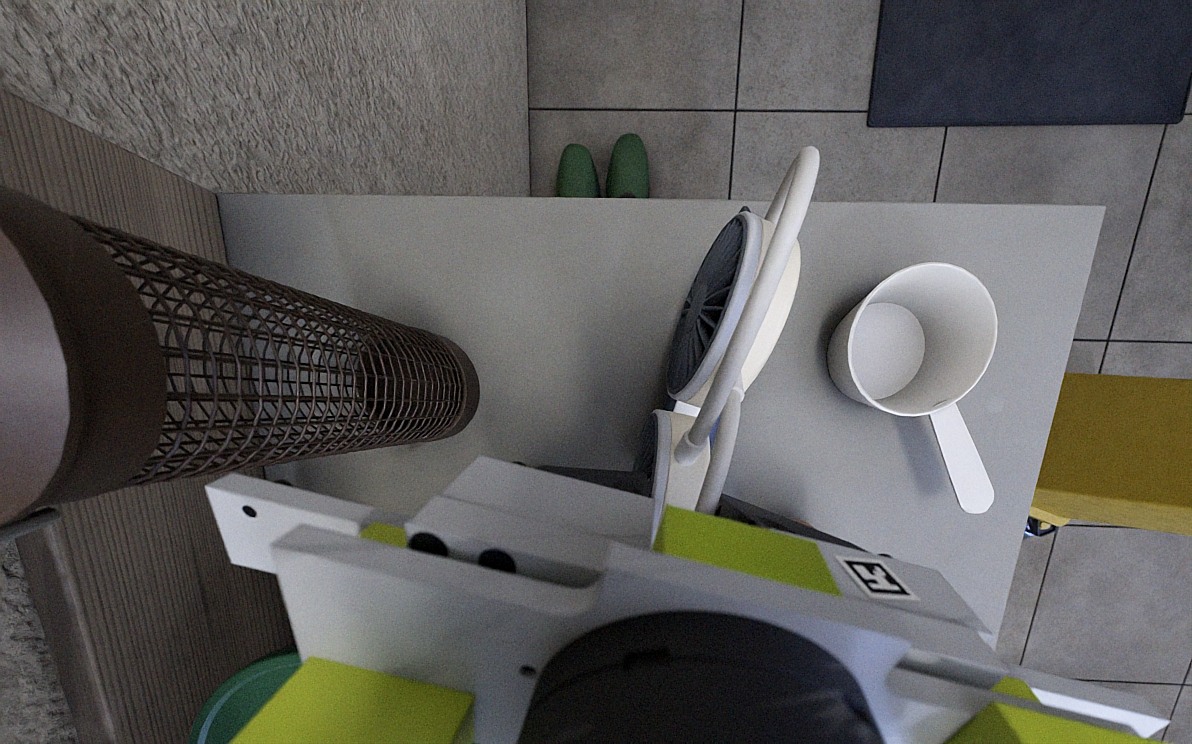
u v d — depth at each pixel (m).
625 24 0.940
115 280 0.087
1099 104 0.937
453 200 0.247
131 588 0.215
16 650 0.202
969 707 0.065
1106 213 0.989
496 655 0.068
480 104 0.717
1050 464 0.820
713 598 0.057
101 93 0.226
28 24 0.199
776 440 0.272
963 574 0.288
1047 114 0.944
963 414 0.264
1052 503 0.899
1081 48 0.915
